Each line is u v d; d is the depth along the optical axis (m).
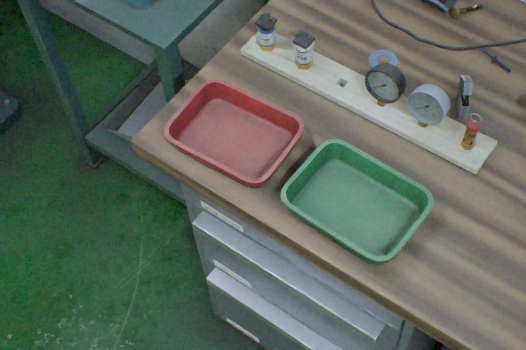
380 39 1.337
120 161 2.109
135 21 1.483
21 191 2.248
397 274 1.084
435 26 1.346
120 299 2.034
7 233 2.170
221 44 2.120
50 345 1.973
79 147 2.325
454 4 1.373
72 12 2.562
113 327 1.991
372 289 1.077
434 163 1.186
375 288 1.075
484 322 1.037
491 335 1.026
